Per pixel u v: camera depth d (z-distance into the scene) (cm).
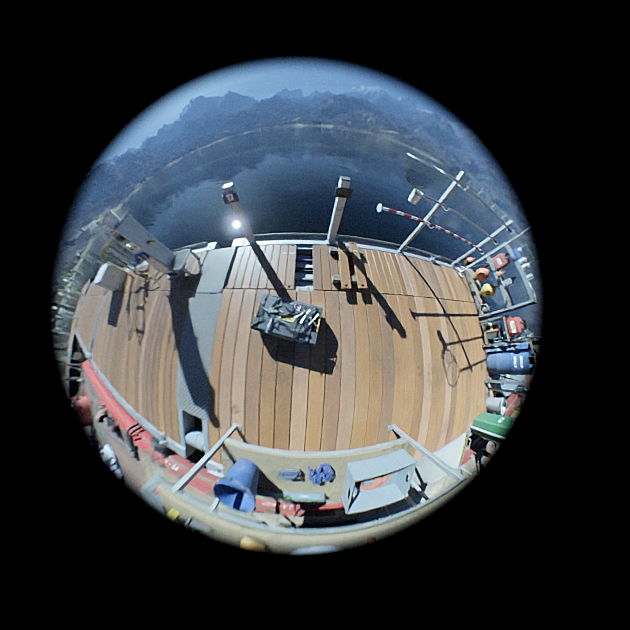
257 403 90.5
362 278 114.3
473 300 106.8
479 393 61.0
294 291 122.3
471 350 84.5
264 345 107.0
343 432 78.4
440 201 58.9
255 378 97.8
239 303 120.9
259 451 57.7
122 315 126.7
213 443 74.6
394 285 120.2
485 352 77.9
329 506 46.6
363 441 73.0
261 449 59.5
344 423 81.3
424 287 118.0
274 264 133.9
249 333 110.8
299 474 47.4
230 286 127.9
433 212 71.3
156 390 89.7
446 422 62.2
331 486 43.4
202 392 92.3
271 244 144.7
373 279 123.4
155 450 59.2
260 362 102.3
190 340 109.5
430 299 112.6
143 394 85.8
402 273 125.0
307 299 119.0
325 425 82.0
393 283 121.4
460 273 123.0
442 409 69.6
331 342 105.4
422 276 123.1
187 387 93.2
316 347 104.6
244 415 86.9
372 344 102.4
